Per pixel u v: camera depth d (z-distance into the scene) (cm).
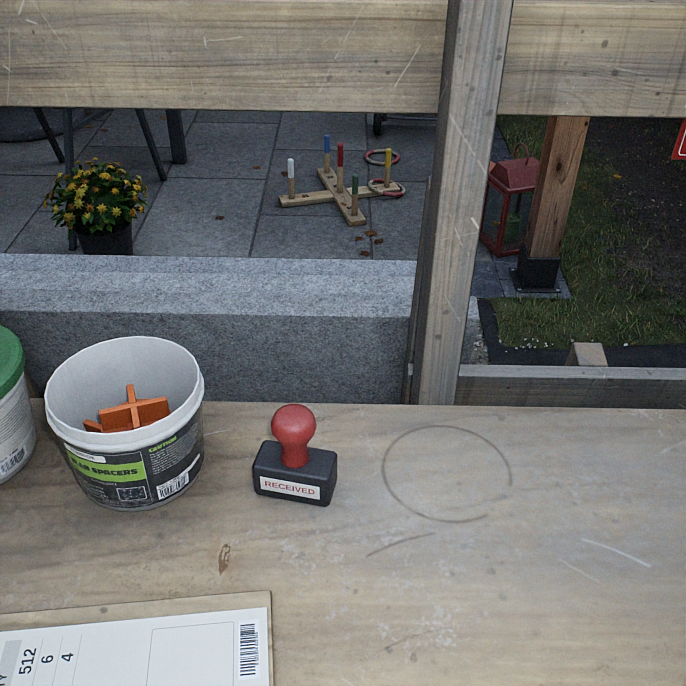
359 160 294.8
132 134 313.7
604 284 221.2
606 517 53.9
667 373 82.7
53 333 86.4
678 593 48.8
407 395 85.2
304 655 44.9
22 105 60.1
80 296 84.9
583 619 47.1
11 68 58.2
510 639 46.0
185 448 52.3
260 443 59.5
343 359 89.5
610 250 238.2
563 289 219.2
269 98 59.5
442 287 63.2
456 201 58.1
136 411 52.7
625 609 47.8
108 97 59.6
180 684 42.7
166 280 88.0
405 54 57.2
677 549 51.6
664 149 307.9
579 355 84.3
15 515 53.3
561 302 213.1
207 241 239.8
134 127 320.3
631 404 86.0
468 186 57.3
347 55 57.3
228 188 272.1
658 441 60.3
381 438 60.2
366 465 57.7
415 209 260.5
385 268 91.1
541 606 47.9
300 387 94.2
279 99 59.5
